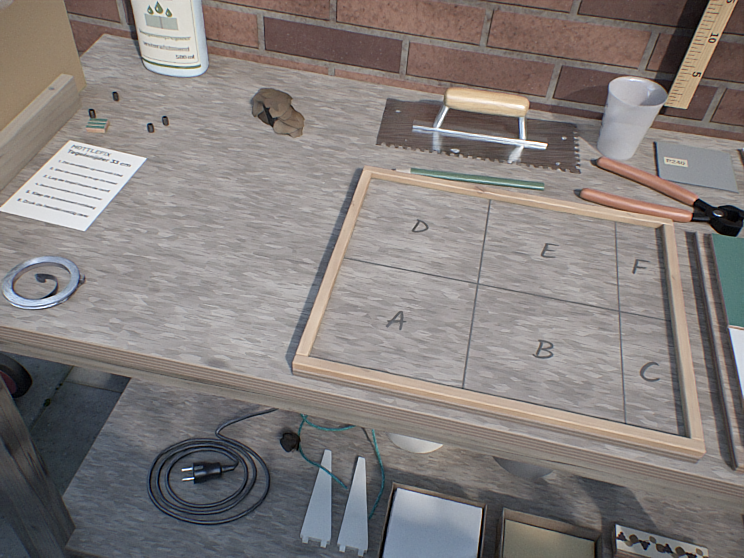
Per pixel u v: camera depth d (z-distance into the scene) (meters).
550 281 0.798
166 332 0.725
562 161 0.978
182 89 1.041
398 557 1.161
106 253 0.798
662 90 1.016
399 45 1.047
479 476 1.336
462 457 1.361
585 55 1.002
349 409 0.699
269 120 0.991
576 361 0.720
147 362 0.714
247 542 1.220
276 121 0.976
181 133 0.966
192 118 0.993
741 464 0.651
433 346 0.720
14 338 0.731
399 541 1.180
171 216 0.849
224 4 1.061
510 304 0.769
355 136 0.991
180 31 1.009
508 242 0.839
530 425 0.672
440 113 0.993
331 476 1.314
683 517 1.310
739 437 0.671
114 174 0.894
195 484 1.287
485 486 1.322
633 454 0.663
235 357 0.709
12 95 0.875
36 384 1.693
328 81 1.086
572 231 0.860
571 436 0.672
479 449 0.752
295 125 0.971
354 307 0.750
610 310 0.773
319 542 1.227
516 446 0.683
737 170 0.990
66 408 1.653
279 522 1.247
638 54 0.987
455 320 0.747
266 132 0.982
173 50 1.029
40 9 0.899
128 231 0.825
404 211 0.866
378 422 0.756
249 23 1.073
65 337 0.713
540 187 0.927
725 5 0.899
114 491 1.269
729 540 1.288
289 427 1.381
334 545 1.226
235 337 0.727
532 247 0.836
